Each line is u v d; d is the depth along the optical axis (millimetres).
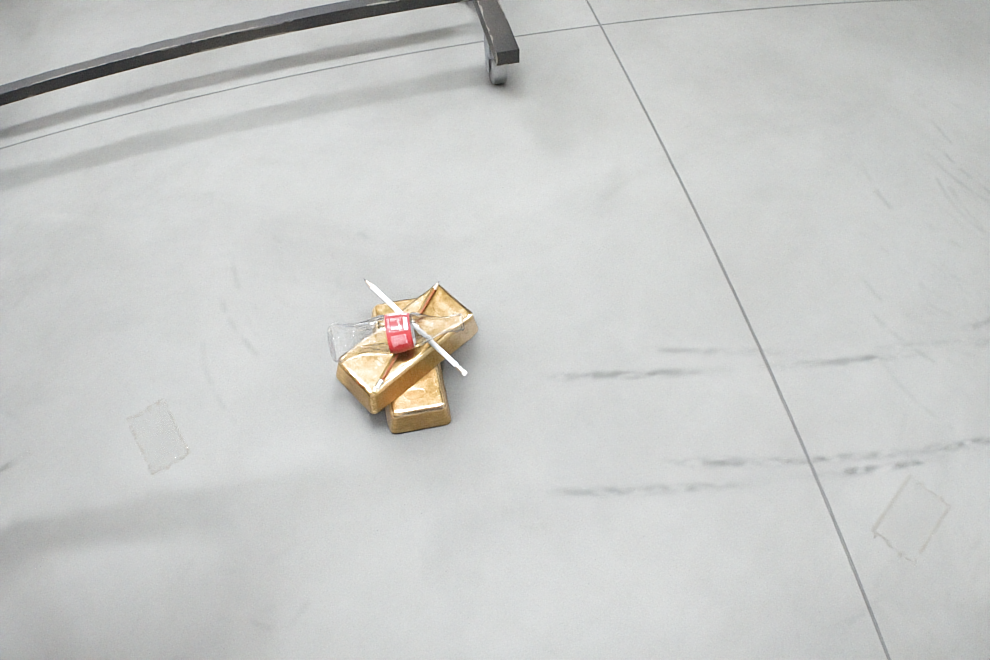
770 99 1571
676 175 1452
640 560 1074
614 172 1454
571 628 1023
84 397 1200
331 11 1499
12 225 1399
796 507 1112
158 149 1498
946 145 1516
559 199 1418
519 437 1174
